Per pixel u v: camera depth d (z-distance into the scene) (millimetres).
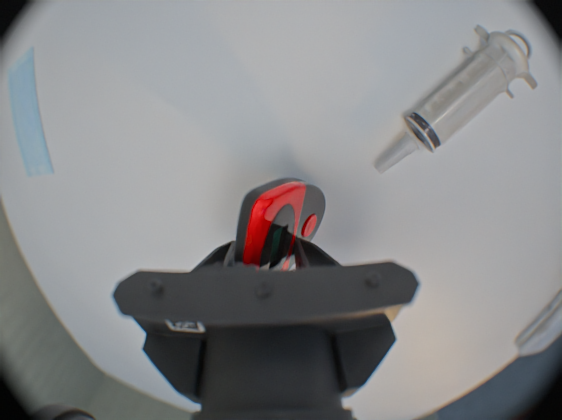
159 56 151
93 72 158
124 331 389
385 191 183
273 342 73
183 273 79
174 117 175
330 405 60
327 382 67
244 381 62
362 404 435
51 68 154
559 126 118
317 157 178
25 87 161
